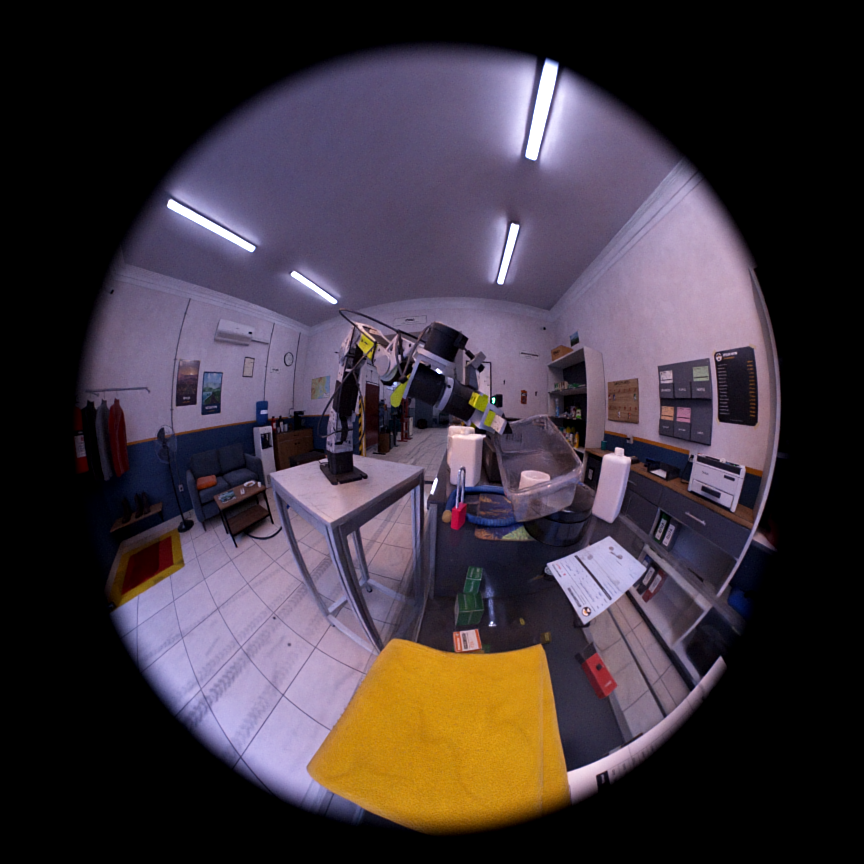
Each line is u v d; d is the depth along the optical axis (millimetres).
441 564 536
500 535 338
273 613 453
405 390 309
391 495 529
